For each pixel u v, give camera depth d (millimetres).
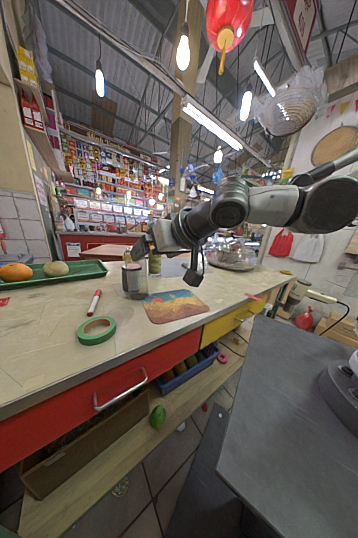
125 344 278
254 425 209
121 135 6704
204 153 8453
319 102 1142
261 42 4506
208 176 10794
